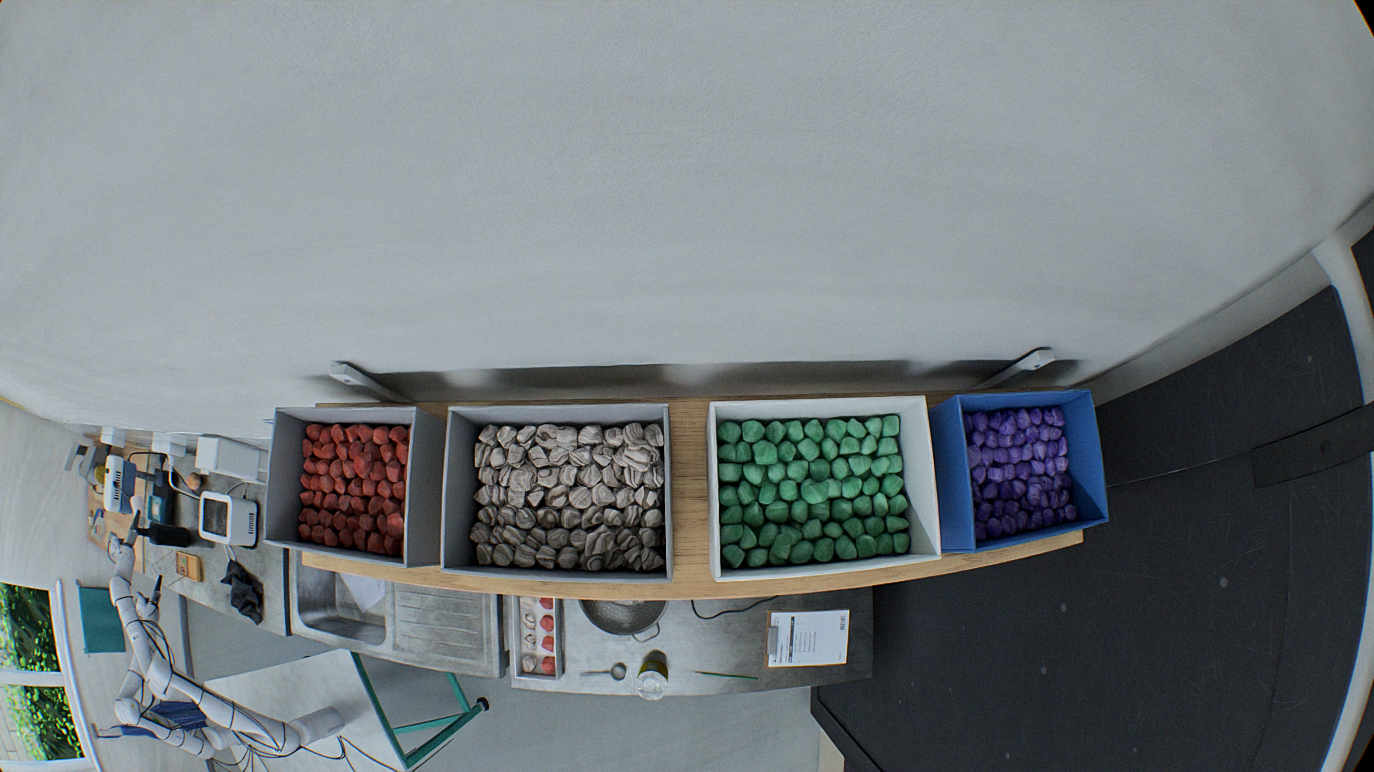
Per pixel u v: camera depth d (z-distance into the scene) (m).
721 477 0.438
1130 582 0.389
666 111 0.171
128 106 0.085
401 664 1.854
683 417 0.498
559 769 1.723
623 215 0.238
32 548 0.622
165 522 1.131
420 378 0.480
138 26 0.055
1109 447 0.456
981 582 0.750
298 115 0.139
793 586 0.446
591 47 0.139
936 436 0.448
